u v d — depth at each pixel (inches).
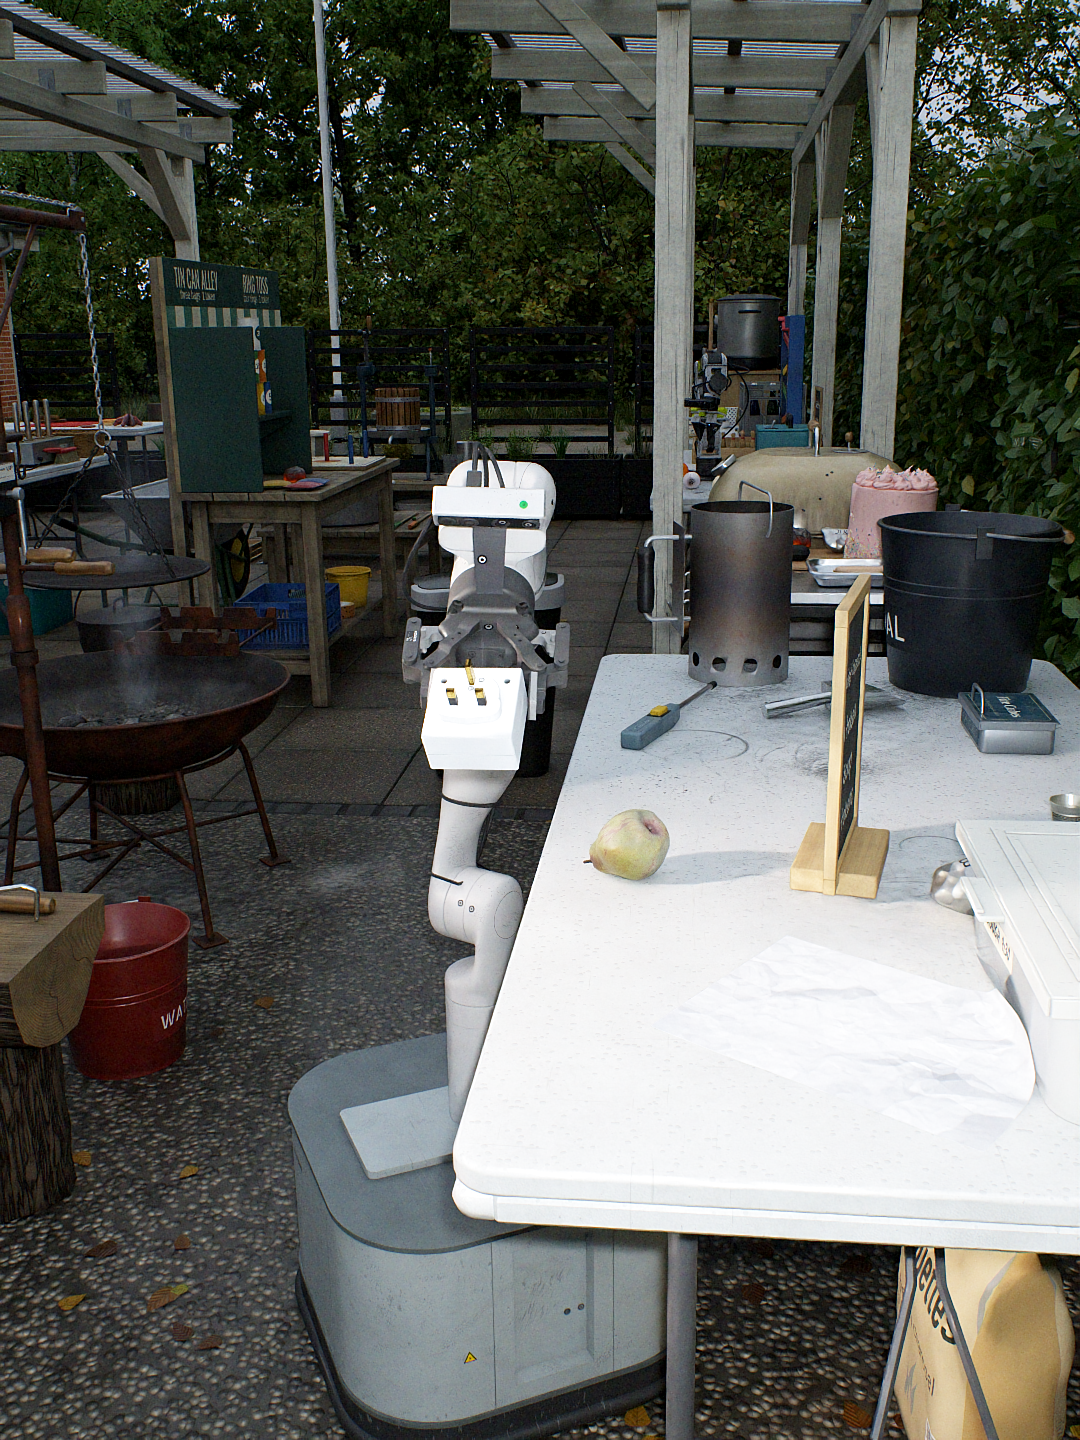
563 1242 63.47
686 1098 39.43
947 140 677.43
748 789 65.61
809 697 77.63
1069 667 97.86
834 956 48.06
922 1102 38.99
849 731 54.17
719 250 753.84
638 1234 63.97
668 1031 43.10
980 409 143.32
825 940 49.42
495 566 44.52
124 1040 95.36
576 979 46.71
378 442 310.17
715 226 741.21
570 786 66.37
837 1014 43.99
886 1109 38.67
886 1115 38.38
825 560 103.02
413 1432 62.63
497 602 45.58
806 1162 36.34
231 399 178.88
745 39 195.90
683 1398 45.00
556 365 378.27
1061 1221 34.79
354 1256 61.60
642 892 53.82
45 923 81.53
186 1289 75.12
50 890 108.11
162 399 181.44
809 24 193.95
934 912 51.66
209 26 971.80
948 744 72.22
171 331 177.29
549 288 757.67
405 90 974.74
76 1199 83.24
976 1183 35.36
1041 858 45.05
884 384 166.57
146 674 135.18
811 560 102.85
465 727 41.00
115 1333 72.04
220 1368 69.52
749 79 234.08
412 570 243.56
